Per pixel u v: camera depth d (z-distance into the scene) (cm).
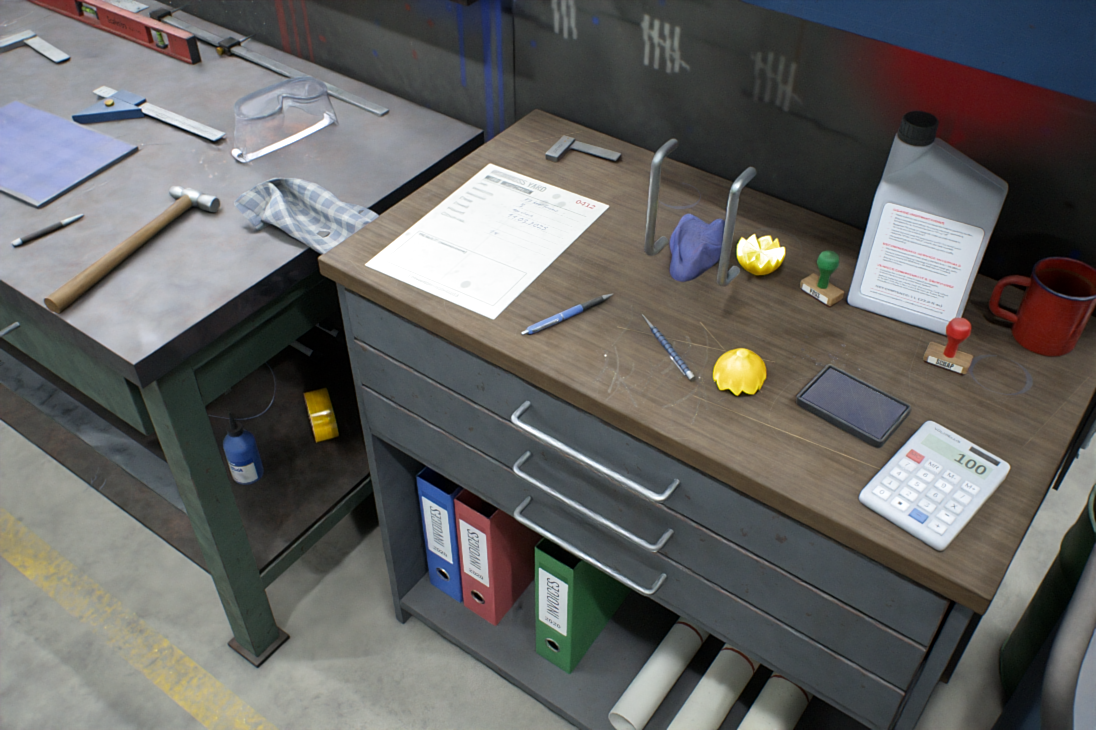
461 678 193.2
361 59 191.9
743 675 178.3
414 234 143.6
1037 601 181.0
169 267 146.4
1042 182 127.6
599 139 162.2
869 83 134.0
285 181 154.0
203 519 166.8
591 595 176.2
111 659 196.0
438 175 168.6
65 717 187.4
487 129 181.9
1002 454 114.1
